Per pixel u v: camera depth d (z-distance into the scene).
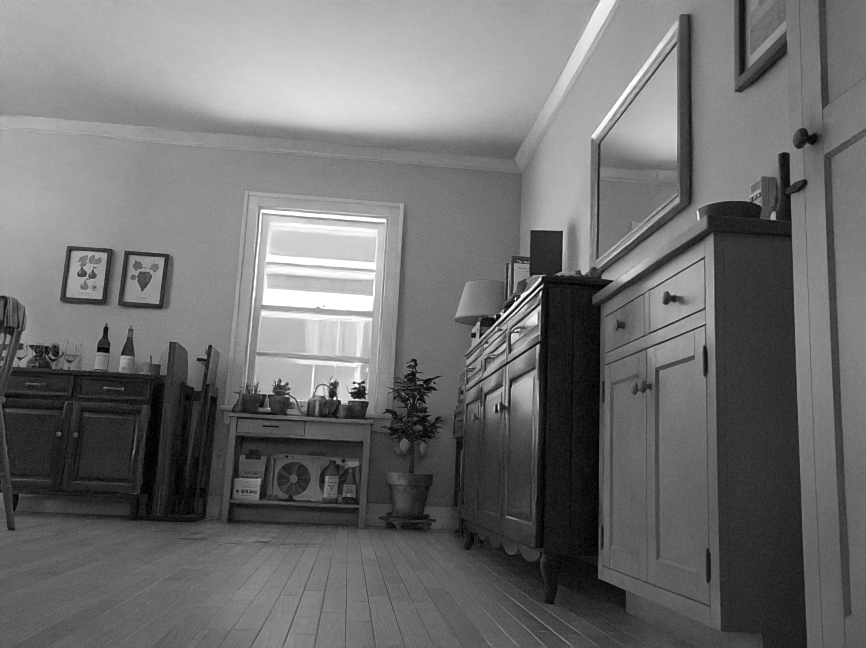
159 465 4.570
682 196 2.637
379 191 5.452
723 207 1.674
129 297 5.155
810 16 1.267
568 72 4.259
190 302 5.202
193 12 3.940
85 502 4.906
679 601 1.631
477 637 1.693
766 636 1.455
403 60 4.284
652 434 1.831
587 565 3.294
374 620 1.826
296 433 4.779
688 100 2.700
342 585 2.354
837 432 1.126
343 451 5.124
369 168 5.474
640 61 3.241
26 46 4.361
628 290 2.060
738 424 1.520
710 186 2.499
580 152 4.061
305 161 5.441
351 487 4.842
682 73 2.716
